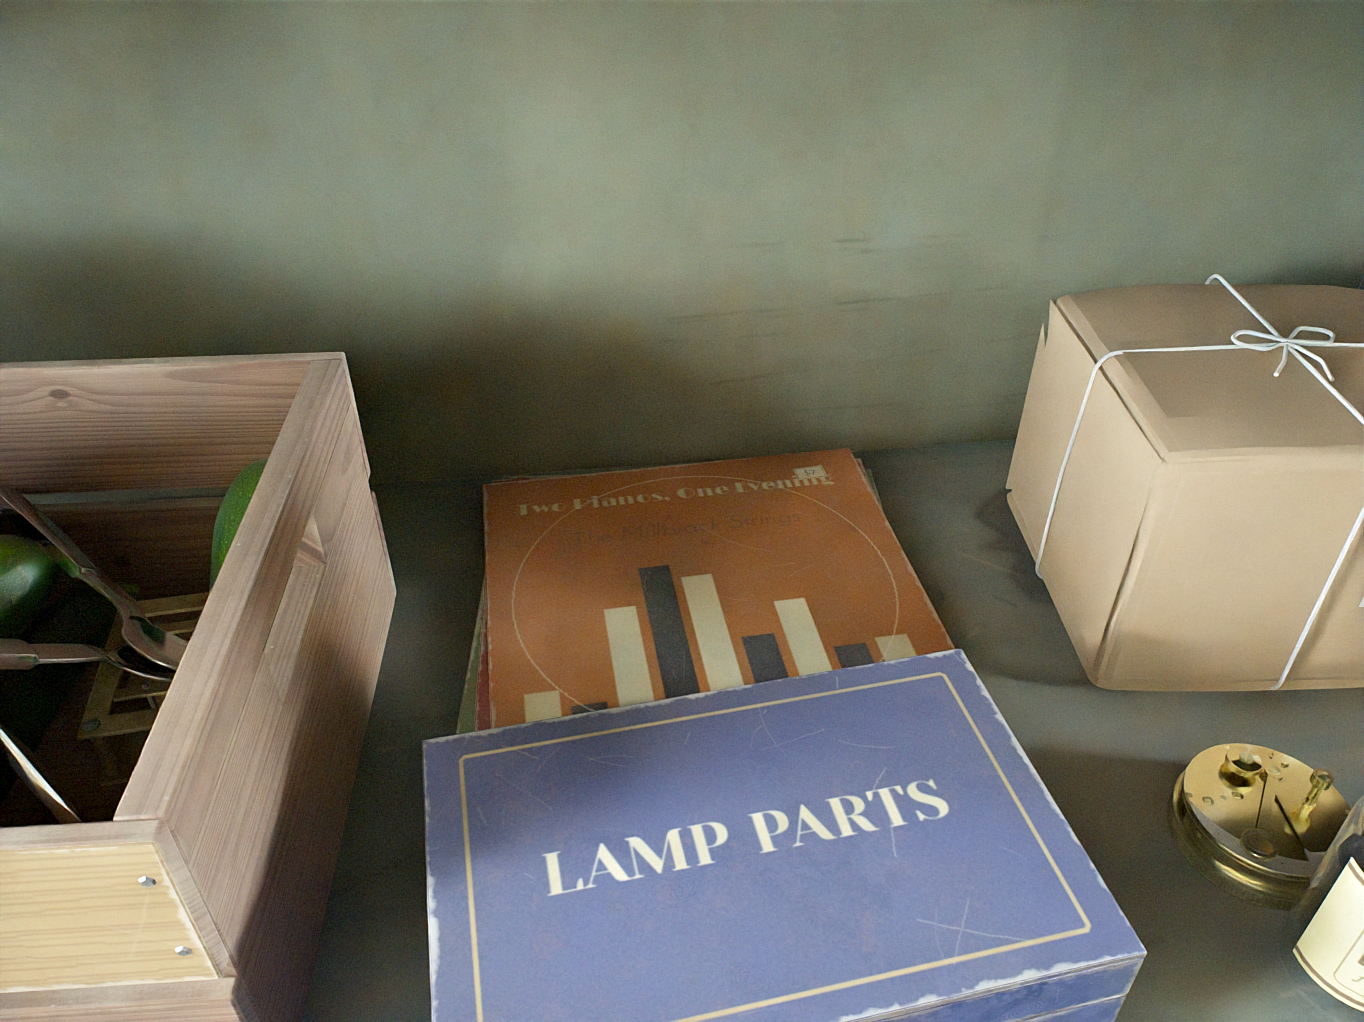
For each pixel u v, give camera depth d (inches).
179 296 26.90
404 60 24.22
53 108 23.93
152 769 13.31
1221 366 21.89
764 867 15.33
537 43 24.35
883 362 30.61
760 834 15.77
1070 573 24.31
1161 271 29.92
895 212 27.89
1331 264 30.46
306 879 18.02
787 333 29.66
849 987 13.90
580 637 24.07
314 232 26.34
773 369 30.31
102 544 24.01
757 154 26.52
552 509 27.88
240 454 22.82
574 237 27.23
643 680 23.01
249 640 15.79
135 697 20.74
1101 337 23.39
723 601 25.04
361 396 29.23
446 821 15.95
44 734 21.25
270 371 21.68
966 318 30.07
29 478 22.82
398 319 28.00
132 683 22.78
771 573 25.84
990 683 23.52
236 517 20.61
